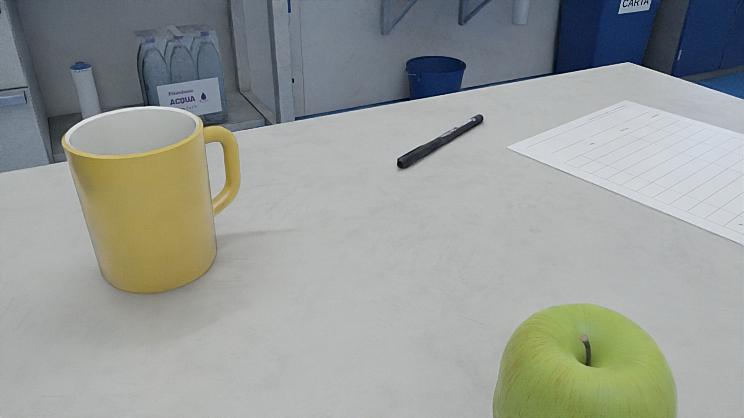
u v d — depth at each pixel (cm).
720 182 51.0
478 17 285.6
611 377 22.9
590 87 73.0
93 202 34.6
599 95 70.5
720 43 303.8
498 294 37.8
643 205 47.8
